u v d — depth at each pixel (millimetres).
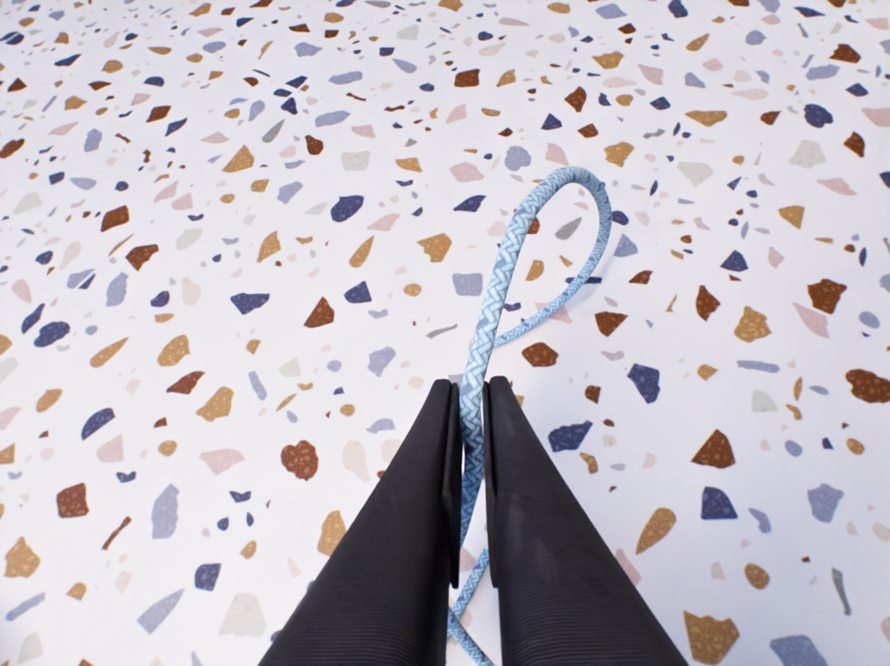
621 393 203
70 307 250
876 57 273
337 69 313
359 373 218
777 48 283
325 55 321
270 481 201
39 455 216
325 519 192
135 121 311
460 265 238
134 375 229
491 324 92
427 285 235
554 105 280
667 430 194
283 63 321
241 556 189
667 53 290
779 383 198
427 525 62
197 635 178
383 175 269
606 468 190
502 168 262
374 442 204
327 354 224
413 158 272
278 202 268
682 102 271
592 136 266
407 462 73
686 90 275
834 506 176
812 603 164
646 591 171
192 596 184
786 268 220
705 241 231
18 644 182
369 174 270
